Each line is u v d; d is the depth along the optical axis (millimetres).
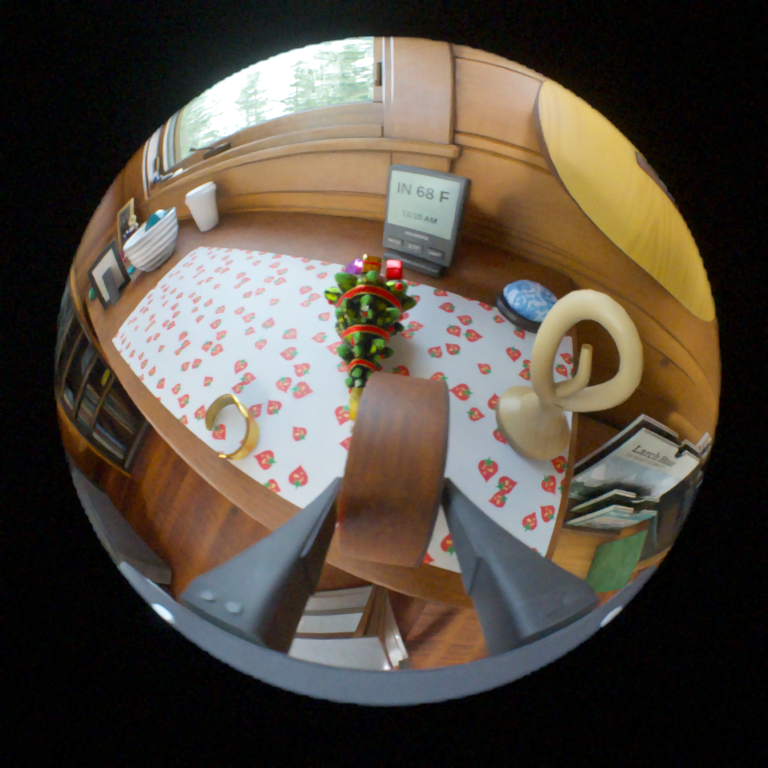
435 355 288
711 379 226
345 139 332
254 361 285
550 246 375
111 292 373
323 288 353
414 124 286
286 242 438
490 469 218
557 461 218
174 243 469
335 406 255
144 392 261
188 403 253
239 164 411
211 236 501
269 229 479
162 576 567
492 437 235
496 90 186
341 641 234
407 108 263
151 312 353
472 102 228
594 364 506
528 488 206
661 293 284
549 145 148
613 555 308
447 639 660
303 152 367
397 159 350
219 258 427
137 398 255
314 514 90
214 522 934
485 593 53
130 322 346
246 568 51
